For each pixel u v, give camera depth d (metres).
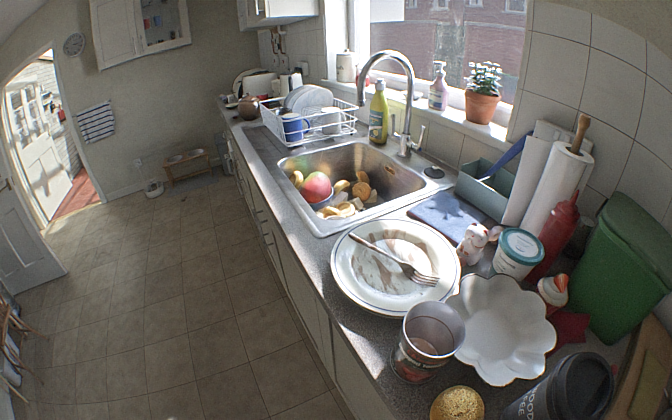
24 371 0.581
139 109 2.162
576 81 0.362
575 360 0.150
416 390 0.287
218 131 2.751
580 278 0.316
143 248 1.779
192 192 2.460
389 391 0.290
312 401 0.963
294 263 0.718
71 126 1.780
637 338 0.213
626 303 0.218
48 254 1.292
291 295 1.198
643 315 0.179
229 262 1.678
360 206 0.909
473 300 0.373
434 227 0.546
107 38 1.435
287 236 0.554
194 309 1.356
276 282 1.540
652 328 0.199
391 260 0.468
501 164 0.575
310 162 0.931
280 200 0.669
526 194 0.476
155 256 1.711
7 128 1.189
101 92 1.840
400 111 0.937
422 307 0.296
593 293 0.288
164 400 0.888
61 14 1.065
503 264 0.373
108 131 2.028
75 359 0.916
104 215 2.176
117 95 1.957
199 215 2.130
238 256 1.725
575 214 0.312
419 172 0.766
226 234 1.917
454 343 0.271
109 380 0.891
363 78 0.630
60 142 2.729
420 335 0.343
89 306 1.267
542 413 0.145
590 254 0.295
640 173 0.276
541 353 0.259
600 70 0.297
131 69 1.909
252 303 1.411
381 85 0.832
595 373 0.131
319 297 0.445
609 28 0.224
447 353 0.287
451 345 0.281
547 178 0.392
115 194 2.420
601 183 0.378
